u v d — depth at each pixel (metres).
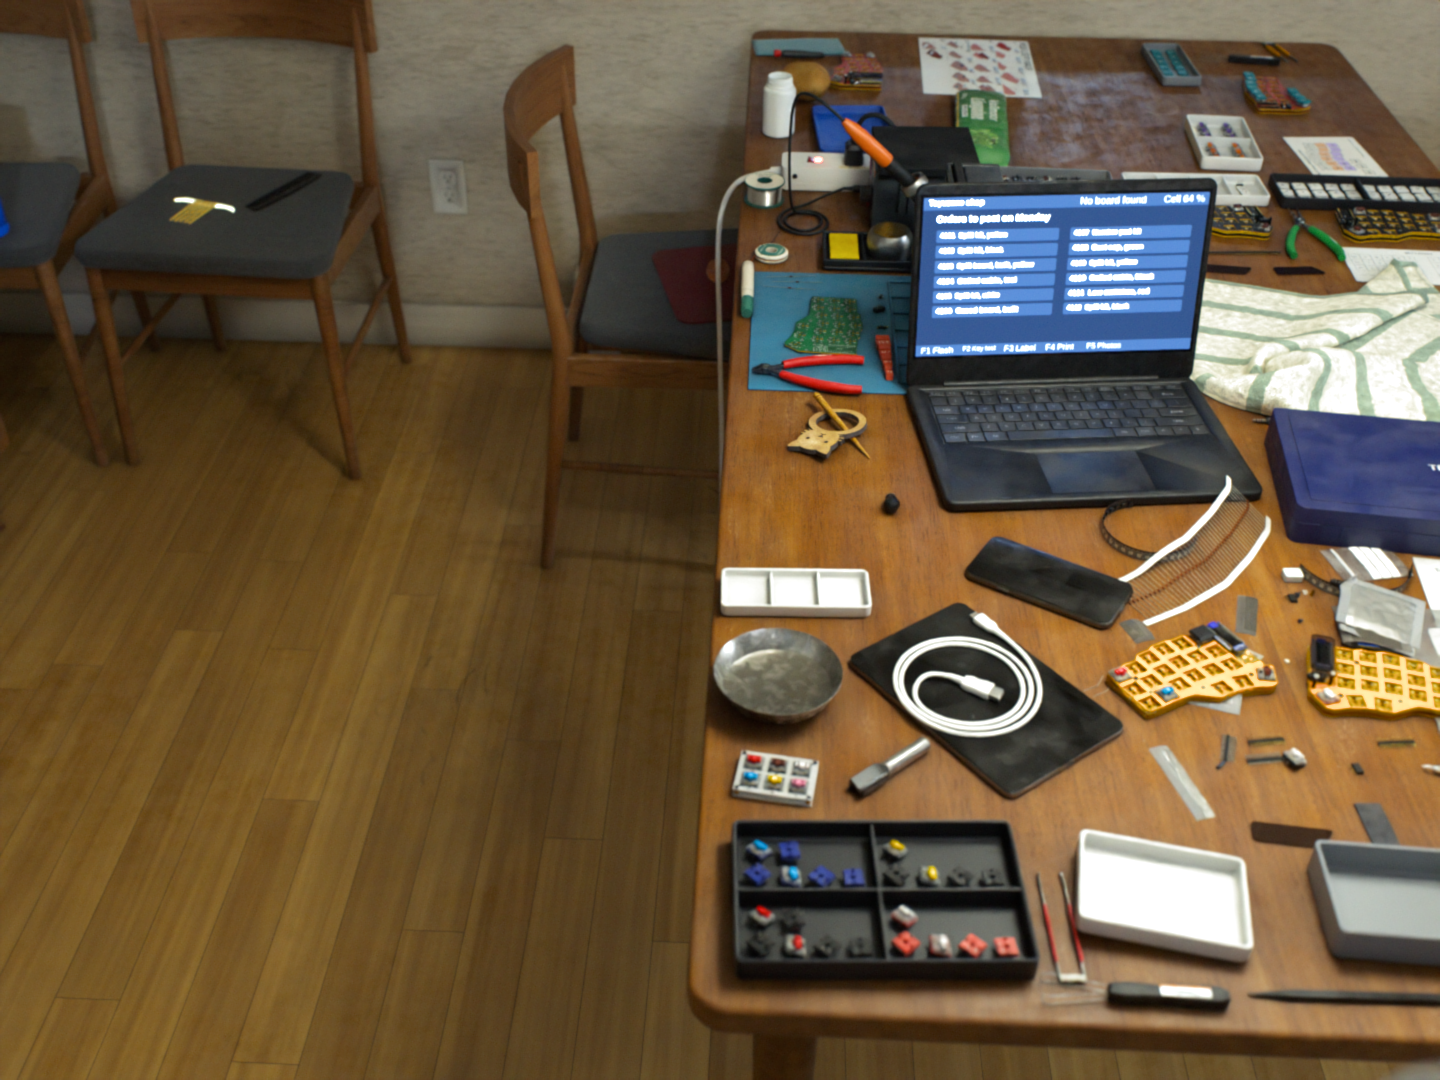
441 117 2.946
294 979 1.945
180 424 2.986
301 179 2.818
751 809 1.181
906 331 1.782
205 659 2.434
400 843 2.129
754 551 1.444
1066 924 1.094
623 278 2.519
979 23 2.792
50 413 3.014
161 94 2.841
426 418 3.011
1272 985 1.054
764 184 2.046
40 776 2.226
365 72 2.789
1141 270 1.629
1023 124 2.299
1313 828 1.170
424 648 2.460
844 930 1.083
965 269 1.613
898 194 1.957
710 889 1.117
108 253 2.583
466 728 2.313
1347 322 1.756
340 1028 1.887
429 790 2.210
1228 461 1.552
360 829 2.149
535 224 2.247
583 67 2.874
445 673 2.412
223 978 1.945
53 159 3.035
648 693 2.379
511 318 3.195
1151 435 1.590
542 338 3.220
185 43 2.881
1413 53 2.789
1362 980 1.058
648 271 2.540
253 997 1.923
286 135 2.983
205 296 3.110
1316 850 1.116
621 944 1.993
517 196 2.256
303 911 2.032
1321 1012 1.036
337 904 2.042
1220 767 1.219
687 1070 1.844
